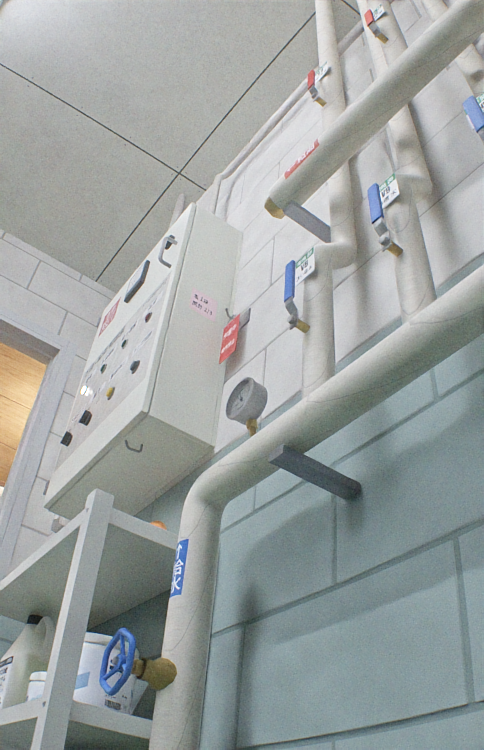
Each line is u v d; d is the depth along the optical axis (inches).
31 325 98.05
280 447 32.26
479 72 38.15
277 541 38.52
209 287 62.09
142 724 33.61
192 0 73.85
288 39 77.33
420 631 26.27
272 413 46.85
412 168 40.05
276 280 57.51
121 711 36.91
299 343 47.96
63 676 32.25
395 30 44.83
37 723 30.95
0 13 75.16
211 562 35.83
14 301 98.49
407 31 59.25
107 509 39.71
